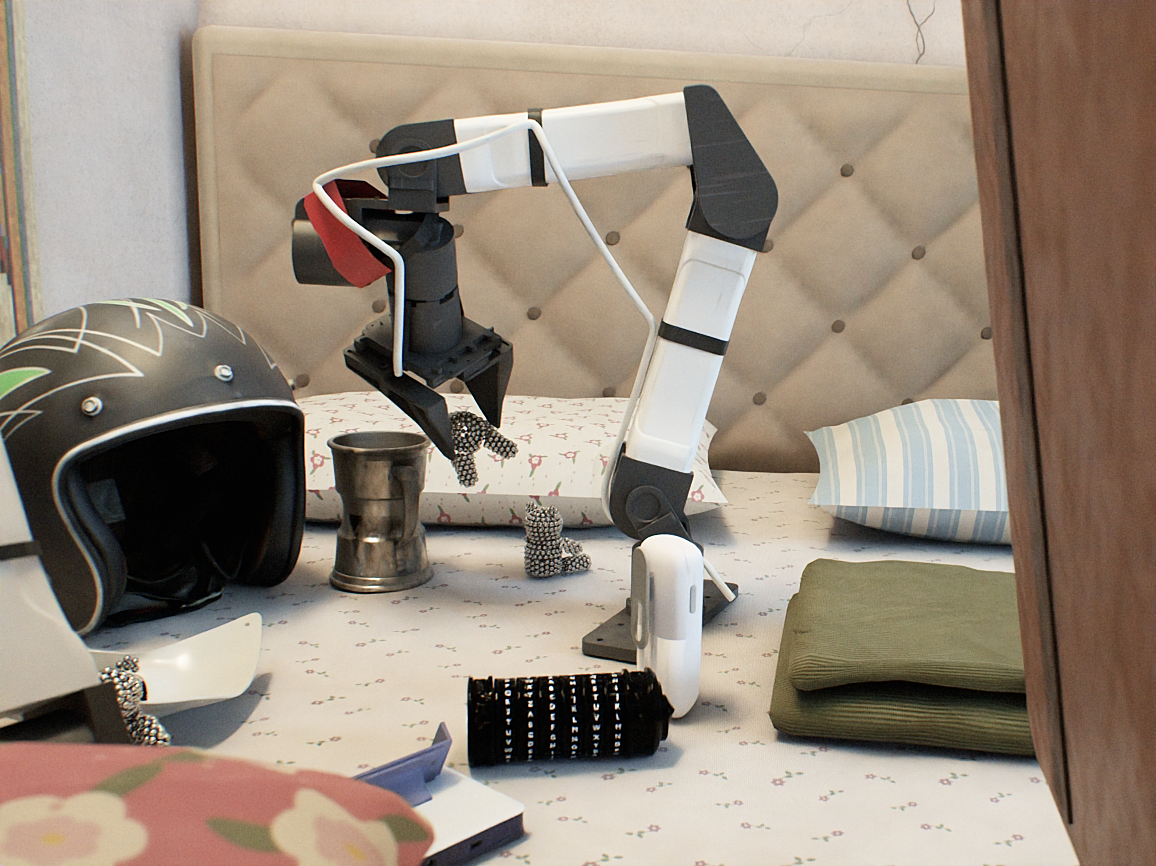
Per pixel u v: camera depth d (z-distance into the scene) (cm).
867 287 172.2
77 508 93.8
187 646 90.7
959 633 90.4
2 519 51.0
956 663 84.6
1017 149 46.2
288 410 102.7
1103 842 45.6
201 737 83.4
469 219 168.7
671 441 102.8
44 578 51.7
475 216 168.5
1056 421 44.8
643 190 168.1
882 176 169.1
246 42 163.1
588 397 173.7
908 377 175.0
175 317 99.1
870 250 170.7
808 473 171.3
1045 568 50.6
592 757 82.7
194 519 113.9
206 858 33.4
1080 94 34.7
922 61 175.8
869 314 173.0
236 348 100.5
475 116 165.0
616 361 172.6
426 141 95.4
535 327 171.7
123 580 96.8
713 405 174.1
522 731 78.9
